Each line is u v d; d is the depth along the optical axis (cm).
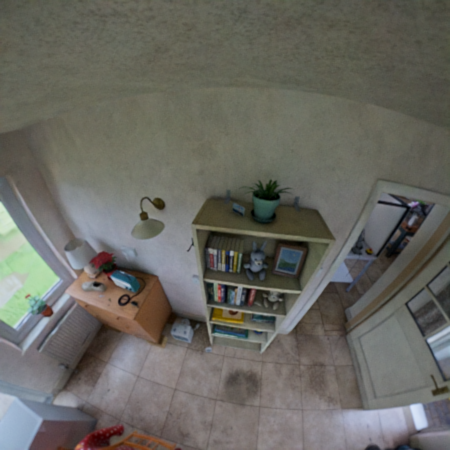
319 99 53.8
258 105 60.0
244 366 152.3
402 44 11.5
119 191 98.8
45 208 110.5
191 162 79.9
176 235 112.5
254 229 63.9
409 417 81.1
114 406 110.0
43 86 26.3
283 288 83.5
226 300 110.2
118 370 139.1
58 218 123.8
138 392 124.7
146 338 147.9
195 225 66.6
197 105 63.7
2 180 79.0
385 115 50.0
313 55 22.8
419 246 104.8
